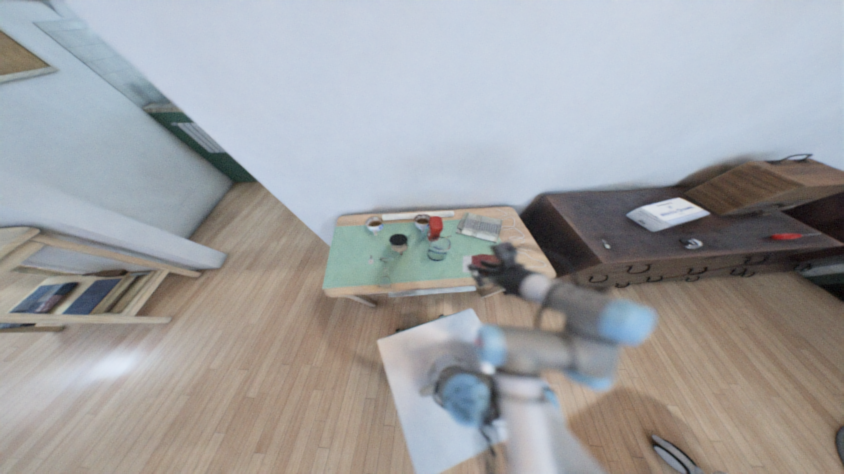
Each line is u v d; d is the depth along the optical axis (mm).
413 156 654
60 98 1109
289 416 959
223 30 353
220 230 1750
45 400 995
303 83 438
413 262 753
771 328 1229
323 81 437
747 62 473
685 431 929
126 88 1389
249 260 1545
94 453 878
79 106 1174
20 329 1080
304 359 1114
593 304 251
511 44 405
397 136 580
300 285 1408
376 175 721
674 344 1169
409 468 853
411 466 856
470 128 575
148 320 1144
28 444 896
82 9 319
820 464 863
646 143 685
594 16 376
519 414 221
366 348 1151
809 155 688
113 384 1038
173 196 1609
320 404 988
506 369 246
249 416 959
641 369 1088
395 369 544
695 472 779
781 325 1240
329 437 913
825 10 396
